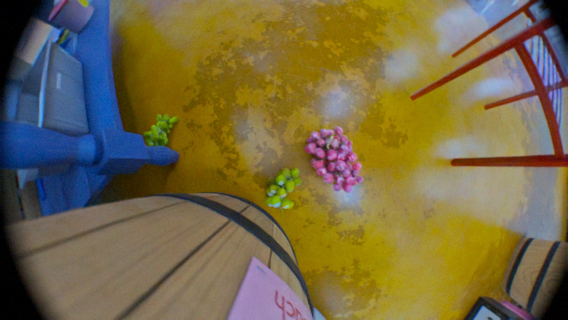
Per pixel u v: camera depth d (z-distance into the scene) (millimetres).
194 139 422
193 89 428
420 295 404
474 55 444
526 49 92
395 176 421
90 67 228
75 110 189
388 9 446
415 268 409
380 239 414
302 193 418
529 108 441
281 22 438
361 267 410
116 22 445
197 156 420
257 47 434
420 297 403
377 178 420
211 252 121
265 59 432
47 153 86
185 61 432
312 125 425
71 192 215
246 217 248
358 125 426
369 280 408
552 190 421
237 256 138
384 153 423
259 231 221
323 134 365
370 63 434
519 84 446
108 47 243
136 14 445
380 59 435
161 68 431
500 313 250
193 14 441
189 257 107
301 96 428
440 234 414
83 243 52
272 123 425
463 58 442
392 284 407
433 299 402
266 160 421
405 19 445
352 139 424
